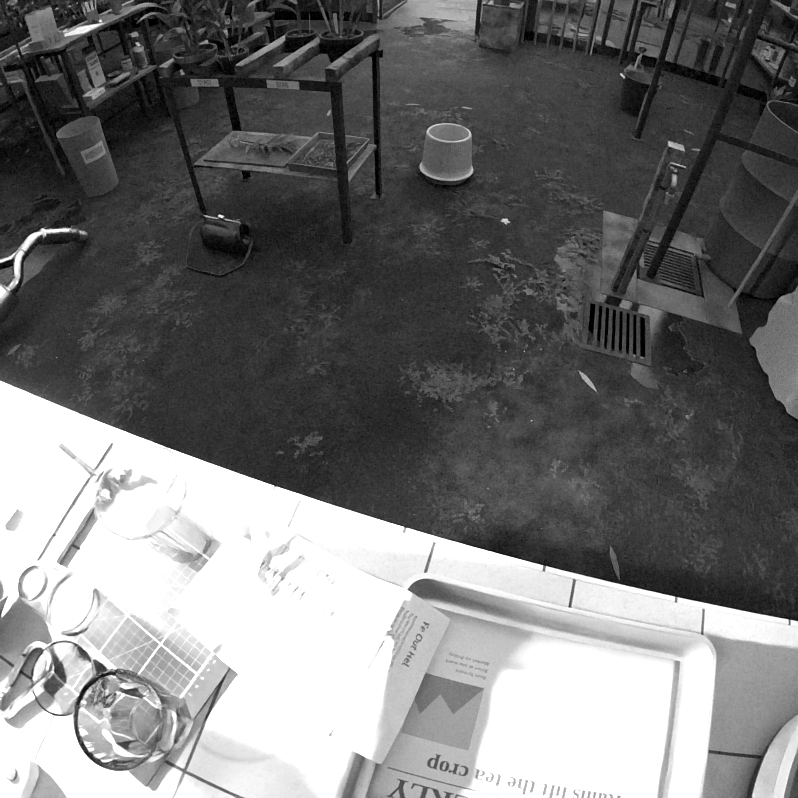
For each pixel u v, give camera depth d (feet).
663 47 7.699
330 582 1.567
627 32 11.800
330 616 1.501
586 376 5.585
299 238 7.006
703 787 1.071
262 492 1.754
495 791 1.186
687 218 7.660
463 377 5.560
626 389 5.496
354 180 7.955
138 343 5.835
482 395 5.423
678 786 1.145
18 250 6.098
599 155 8.799
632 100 9.902
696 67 12.219
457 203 7.565
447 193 7.739
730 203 6.083
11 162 9.222
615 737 1.261
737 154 9.472
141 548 1.599
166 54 8.937
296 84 5.079
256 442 5.046
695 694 1.287
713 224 6.619
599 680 1.366
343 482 4.805
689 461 4.945
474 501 4.704
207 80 5.272
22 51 6.994
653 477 4.839
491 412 5.295
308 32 5.671
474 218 7.337
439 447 5.044
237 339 5.864
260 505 1.725
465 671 1.397
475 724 1.303
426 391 5.436
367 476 4.846
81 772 1.155
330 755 1.257
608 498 4.709
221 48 5.701
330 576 1.578
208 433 5.097
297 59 5.145
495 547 4.437
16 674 1.290
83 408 5.255
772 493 4.694
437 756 1.249
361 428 5.162
